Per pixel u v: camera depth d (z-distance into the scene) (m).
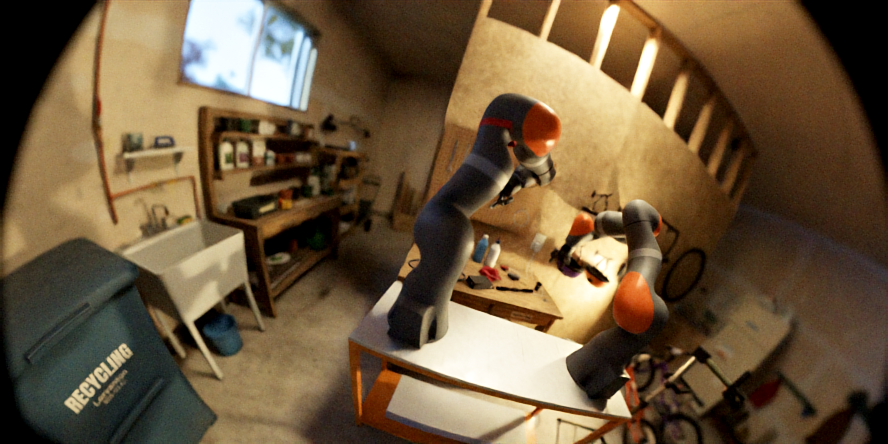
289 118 1.415
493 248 1.371
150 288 0.498
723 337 1.580
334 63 1.554
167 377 0.424
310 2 0.785
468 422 1.047
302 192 1.707
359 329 0.661
